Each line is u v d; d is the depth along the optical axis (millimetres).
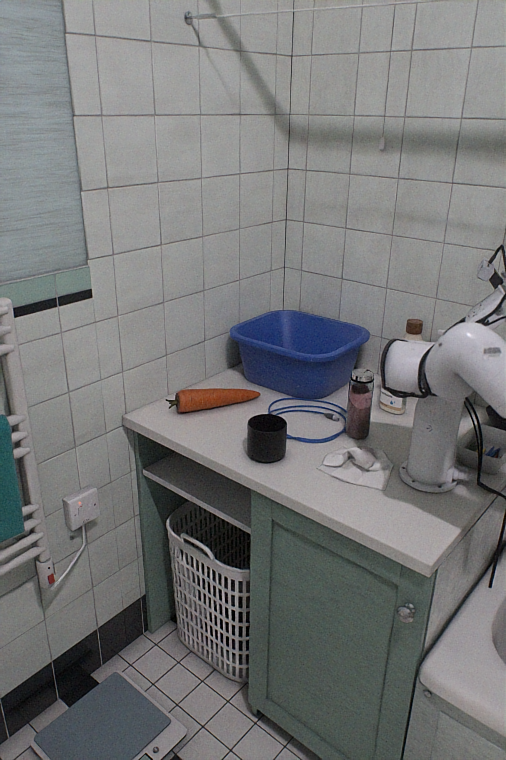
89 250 1402
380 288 1788
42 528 1423
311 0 1655
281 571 1416
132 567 1825
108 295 1479
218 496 1596
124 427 1641
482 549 1375
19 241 1274
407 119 1584
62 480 1527
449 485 1313
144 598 1910
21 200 1252
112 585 1779
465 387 1016
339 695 1417
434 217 1617
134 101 1384
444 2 1442
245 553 2186
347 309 1886
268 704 1607
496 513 1384
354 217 1772
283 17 1675
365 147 1684
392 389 1203
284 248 1967
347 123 1696
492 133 1461
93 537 1665
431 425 1262
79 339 1449
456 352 931
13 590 1504
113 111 1350
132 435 1672
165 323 1652
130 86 1366
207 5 1467
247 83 1640
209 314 1778
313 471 1378
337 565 1289
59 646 1680
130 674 1817
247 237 1813
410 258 1698
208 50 1507
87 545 1659
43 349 1381
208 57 1513
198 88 1516
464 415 1635
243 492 1613
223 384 1800
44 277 1332
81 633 1734
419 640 1192
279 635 1496
